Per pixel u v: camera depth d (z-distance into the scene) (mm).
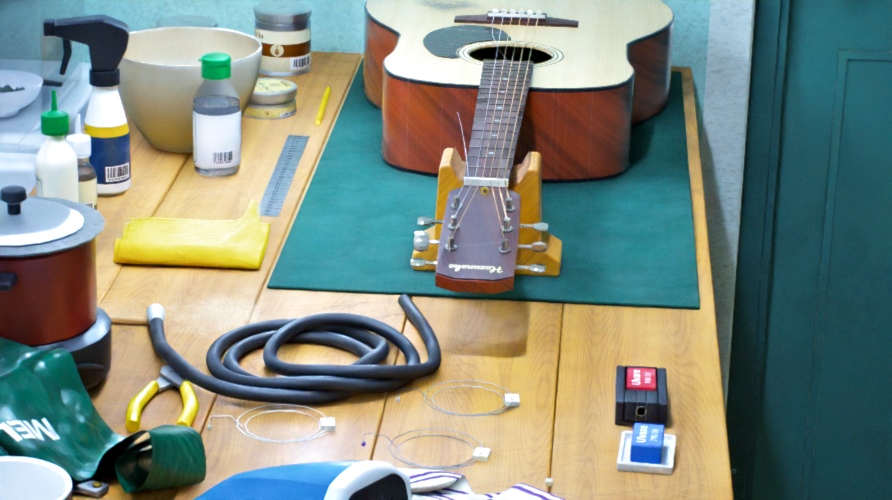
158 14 3168
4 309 1978
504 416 2017
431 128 2619
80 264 2004
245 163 2682
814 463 3372
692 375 2114
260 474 1274
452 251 2144
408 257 2382
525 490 1864
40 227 1994
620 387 2023
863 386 3325
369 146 2742
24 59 3204
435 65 2668
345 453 1937
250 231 2393
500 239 2163
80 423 1922
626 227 2487
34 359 1977
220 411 2013
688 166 2699
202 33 2795
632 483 1895
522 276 2337
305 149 2738
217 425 1985
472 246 2152
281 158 2700
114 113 2528
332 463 1250
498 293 2290
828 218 3242
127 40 2506
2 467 1754
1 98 2851
